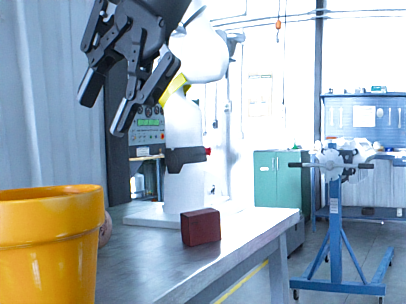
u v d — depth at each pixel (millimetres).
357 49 5151
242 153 5480
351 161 2715
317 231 4824
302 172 5029
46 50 739
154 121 3383
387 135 5217
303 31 5176
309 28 5164
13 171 681
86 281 335
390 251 3491
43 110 726
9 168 672
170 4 326
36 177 722
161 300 422
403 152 4543
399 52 5103
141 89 327
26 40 684
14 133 680
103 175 945
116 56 337
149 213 806
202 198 852
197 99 5396
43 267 288
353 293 2684
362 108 5193
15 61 677
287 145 5406
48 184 745
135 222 751
